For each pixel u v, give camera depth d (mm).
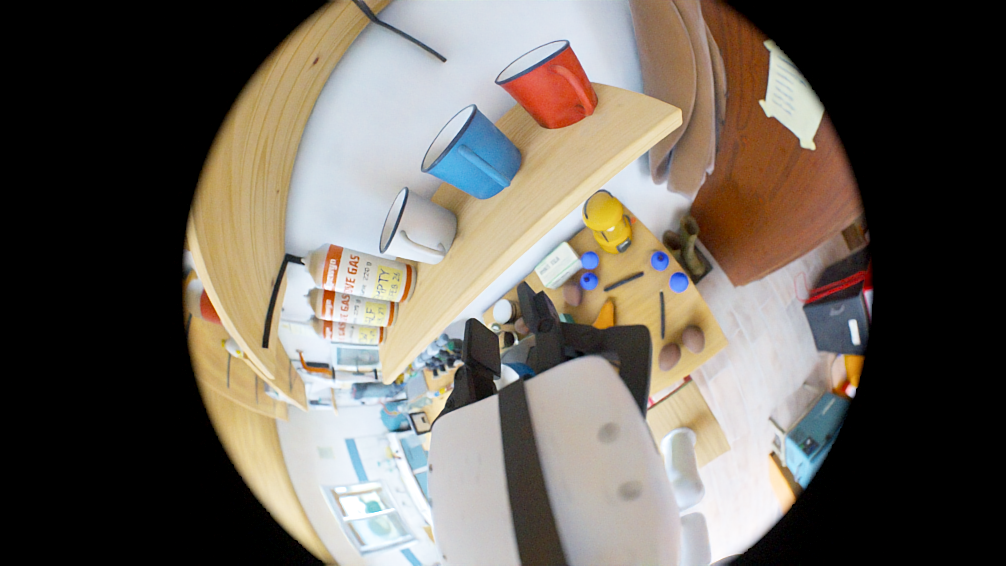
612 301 531
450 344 719
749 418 494
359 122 154
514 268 677
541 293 122
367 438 1388
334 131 136
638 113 117
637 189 574
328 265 170
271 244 125
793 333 408
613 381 52
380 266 240
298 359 458
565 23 115
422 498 1003
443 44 113
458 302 210
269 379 174
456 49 129
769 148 145
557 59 88
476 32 111
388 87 136
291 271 241
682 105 167
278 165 73
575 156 151
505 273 679
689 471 199
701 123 184
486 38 126
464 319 835
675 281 378
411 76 139
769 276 617
